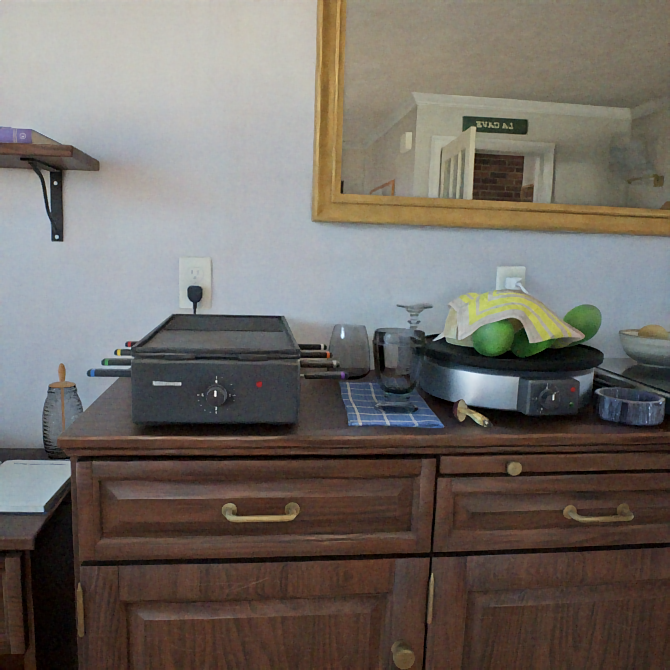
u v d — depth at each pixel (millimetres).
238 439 839
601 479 920
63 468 1147
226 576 872
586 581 941
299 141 1301
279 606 895
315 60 1282
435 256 1370
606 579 945
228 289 1328
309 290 1348
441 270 1376
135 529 855
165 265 1306
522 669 953
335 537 886
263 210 1313
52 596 1020
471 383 982
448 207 1333
